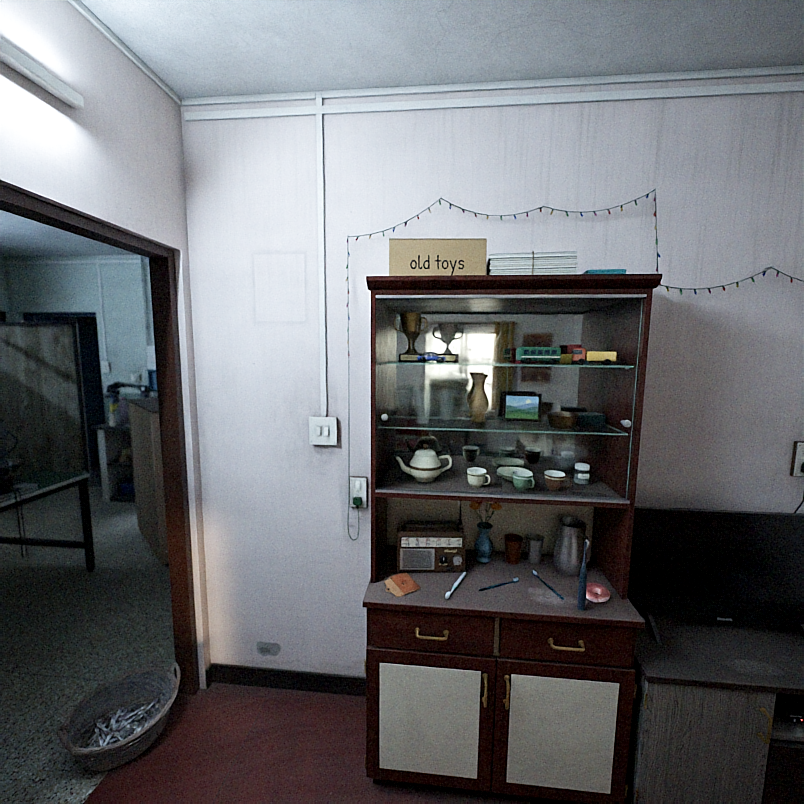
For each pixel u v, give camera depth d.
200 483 1.803
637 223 1.501
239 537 1.822
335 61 1.388
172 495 1.730
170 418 1.687
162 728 1.651
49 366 2.745
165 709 1.615
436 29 1.246
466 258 1.333
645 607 1.474
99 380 5.468
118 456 4.279
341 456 1.727
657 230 1.498
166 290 1.621
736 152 1.441
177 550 1.760
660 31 1.244
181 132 1.623
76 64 1.161
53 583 2.713
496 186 1.534
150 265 1.615
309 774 1.505
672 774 1.301
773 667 1.301
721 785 1.289
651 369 1.559
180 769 1.517
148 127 1.444
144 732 1.530
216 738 1.640
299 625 1.846
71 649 2.118
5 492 2.280
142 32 1.271
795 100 1.404
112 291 4.322
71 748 1.443
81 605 2.483
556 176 1.509
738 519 1.403
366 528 1.756
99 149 1.243
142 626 2.300
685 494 1.604
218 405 1.755
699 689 1.258
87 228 1.241
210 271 1.685
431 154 1.543
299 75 1.460
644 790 1.318
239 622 1.876
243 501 1.798
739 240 1.475
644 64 1.386
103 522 3.679
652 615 1.476
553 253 1.307
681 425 1.574
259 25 1.238
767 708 1.244
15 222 3.197
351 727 1.695
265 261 1.657
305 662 1.867
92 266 4.310
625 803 1.419
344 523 1.763
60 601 2.520
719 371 1.536
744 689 1.236
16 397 2.798
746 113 1.423
